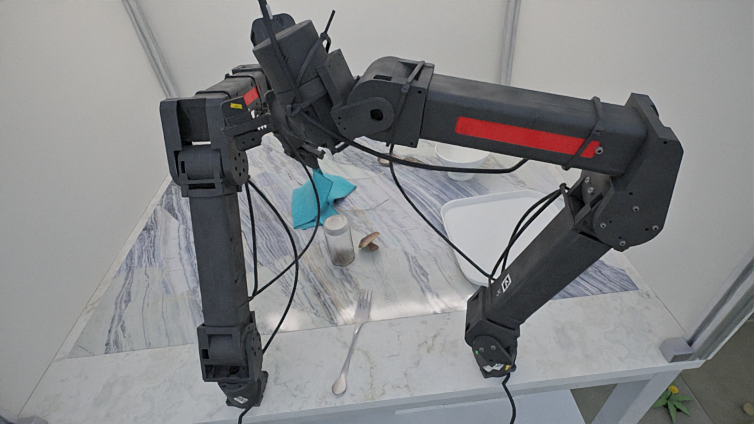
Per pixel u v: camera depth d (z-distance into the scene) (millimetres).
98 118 886
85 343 715
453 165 942
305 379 627
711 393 1247
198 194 506
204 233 519
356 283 770
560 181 969
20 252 657
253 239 576
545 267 431
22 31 712
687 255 611
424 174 1040
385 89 331
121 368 670
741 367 1302
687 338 592
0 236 626
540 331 657
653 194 326
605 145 324
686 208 602
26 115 700
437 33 1175
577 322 664
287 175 1093
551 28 953
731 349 1352
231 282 529
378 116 362
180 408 607
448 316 695
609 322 659
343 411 629
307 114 372
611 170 338
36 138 715
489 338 523
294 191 991
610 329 649
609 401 788
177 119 490
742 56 485
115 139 936
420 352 646
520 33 1138
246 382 564
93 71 888
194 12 1085
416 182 1015
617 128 315
